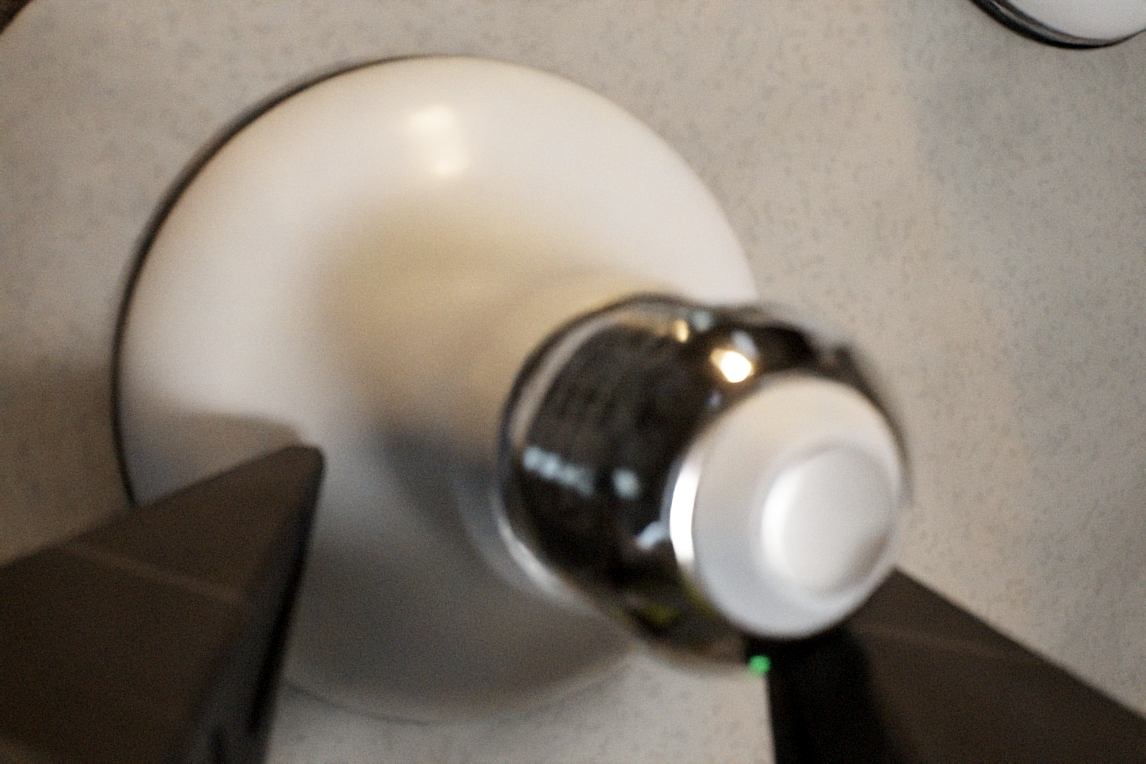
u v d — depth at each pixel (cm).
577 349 7.7
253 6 13.4
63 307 12.8
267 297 11.3
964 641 8.1
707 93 16.0
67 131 12.7
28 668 5.8
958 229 17.9
